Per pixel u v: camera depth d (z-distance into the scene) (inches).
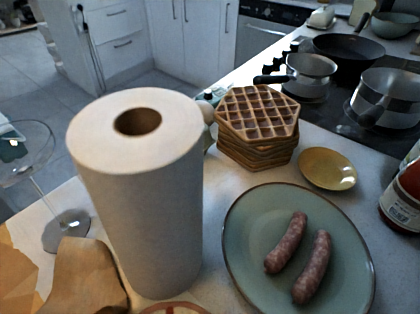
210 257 14.48
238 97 21.00
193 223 10.09
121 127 9.04
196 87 101.19
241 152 19.15
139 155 7.22
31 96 96.43
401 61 33.52
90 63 86.29
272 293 12.69
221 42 80.13
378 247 14.91
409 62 33.25
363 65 30.34
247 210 16.14
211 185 18.41
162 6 89.49
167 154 7.28
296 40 39.70
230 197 17.61
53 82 104.76
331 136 22.50
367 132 22.58
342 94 27.47
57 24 85.18
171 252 9.97
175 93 9.97
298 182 18.59
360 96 23.26
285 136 17.23
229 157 20.55
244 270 13.38
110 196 7.41
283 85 27.87
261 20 67.61
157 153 7.30
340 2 57.77
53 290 12.93
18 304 12.76
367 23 42.91
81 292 12.93
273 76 23.19
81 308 12.41
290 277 13.33
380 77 25.21
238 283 12.55
